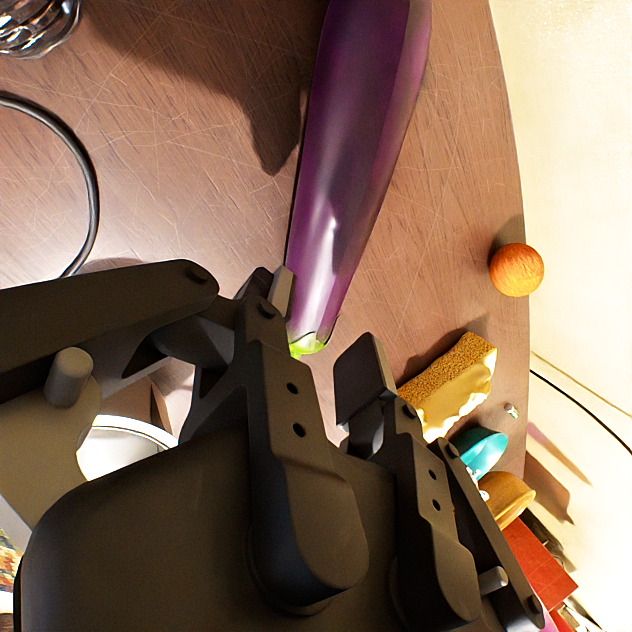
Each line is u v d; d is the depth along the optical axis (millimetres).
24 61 100
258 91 143
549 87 222
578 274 326
